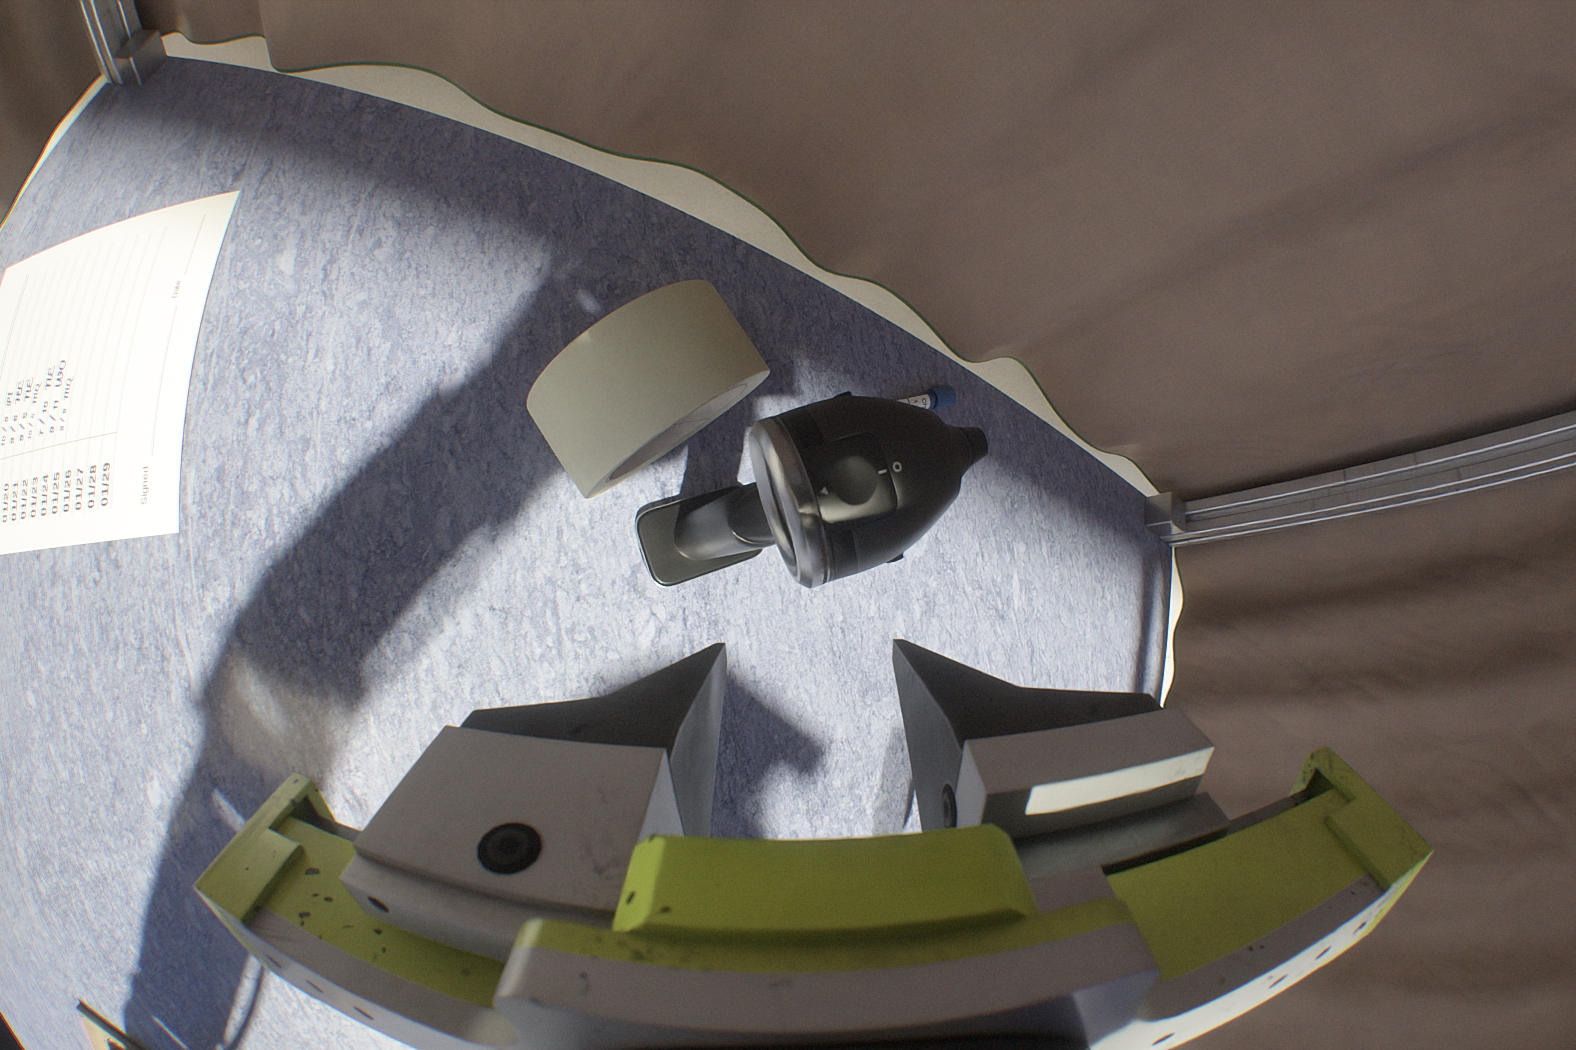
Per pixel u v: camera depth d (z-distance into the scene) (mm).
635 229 309
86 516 108
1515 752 157
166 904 88
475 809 54
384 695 203
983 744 70
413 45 216
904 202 301
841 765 319
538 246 277
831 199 320
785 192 335
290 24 145
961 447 151
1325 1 94
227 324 173
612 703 87
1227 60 152
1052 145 242
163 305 144
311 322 203
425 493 231
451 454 240
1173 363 371
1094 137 228
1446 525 287
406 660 213
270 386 189
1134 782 62
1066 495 473
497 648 238
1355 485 363
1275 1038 221
